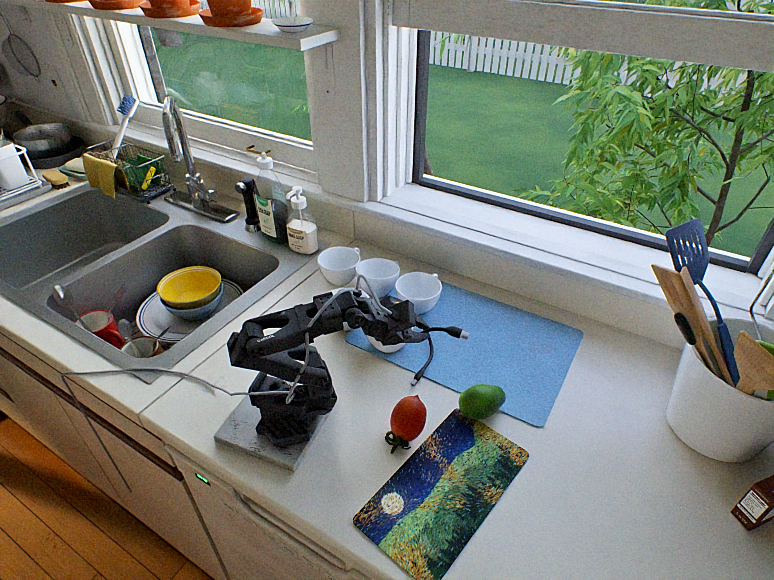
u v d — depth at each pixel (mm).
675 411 784
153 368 903
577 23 814
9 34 1640
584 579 631
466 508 701
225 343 969
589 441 793
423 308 992
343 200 1194
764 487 650
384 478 741
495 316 1027
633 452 777
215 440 786
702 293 906
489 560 649
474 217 1137
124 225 1529
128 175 1437
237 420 804
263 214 1204
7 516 1628
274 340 637
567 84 7275
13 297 1071
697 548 661
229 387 879
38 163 1563
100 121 1598
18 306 1053
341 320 668
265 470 751
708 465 759
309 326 647
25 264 1391
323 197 1217
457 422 817
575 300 1020
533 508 705
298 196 1133
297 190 1117
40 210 1378
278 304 1061
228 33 967
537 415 829
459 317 1024
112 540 1568
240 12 980
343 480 738
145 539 1571
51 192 1466
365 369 914
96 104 1559
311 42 915
